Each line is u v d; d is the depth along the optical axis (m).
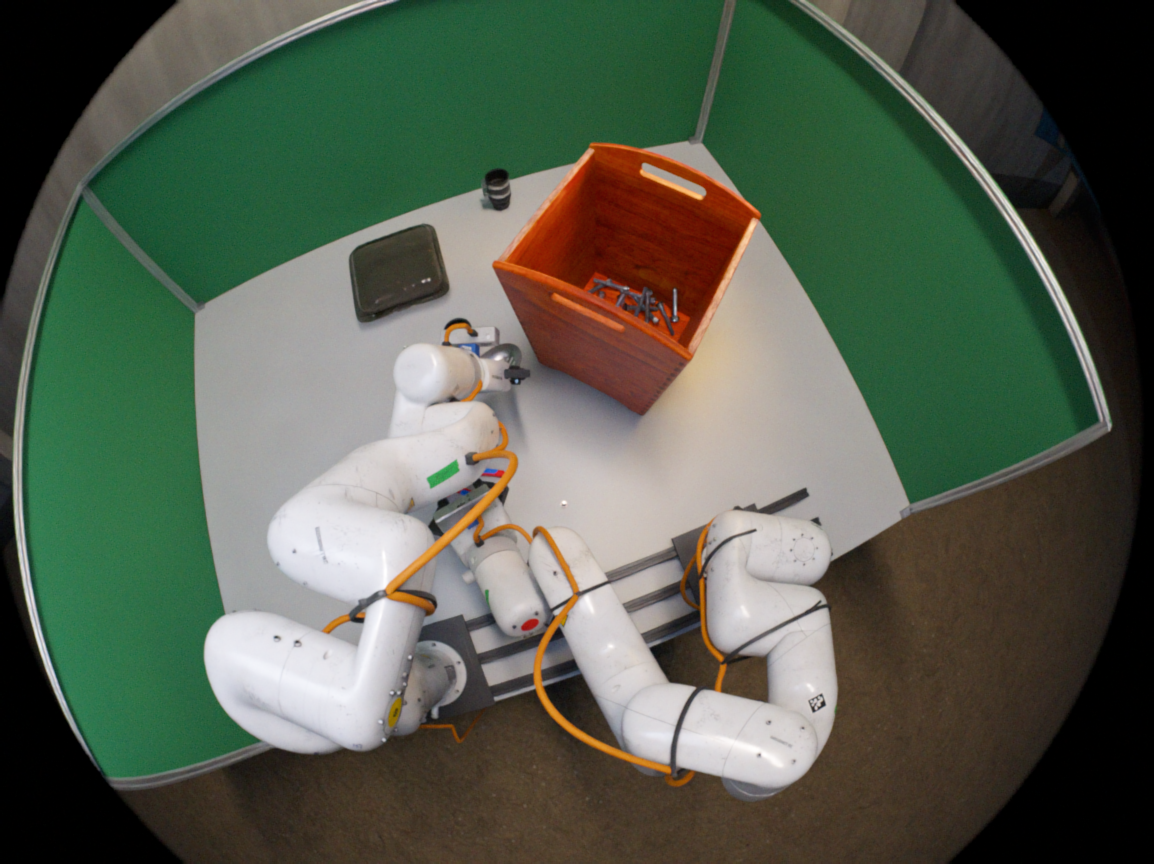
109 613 0.526
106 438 0.659
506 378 0.818
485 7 0.718
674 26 0.870
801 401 1.025
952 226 0.605
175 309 1.014
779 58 0.797
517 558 0.689
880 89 0.601
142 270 0.865
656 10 0.818
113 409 0.699
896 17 0.824
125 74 0.458
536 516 0.959
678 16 0.842
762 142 1.011
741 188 1.188
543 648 0.471
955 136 0.498
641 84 1.028
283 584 0.913
